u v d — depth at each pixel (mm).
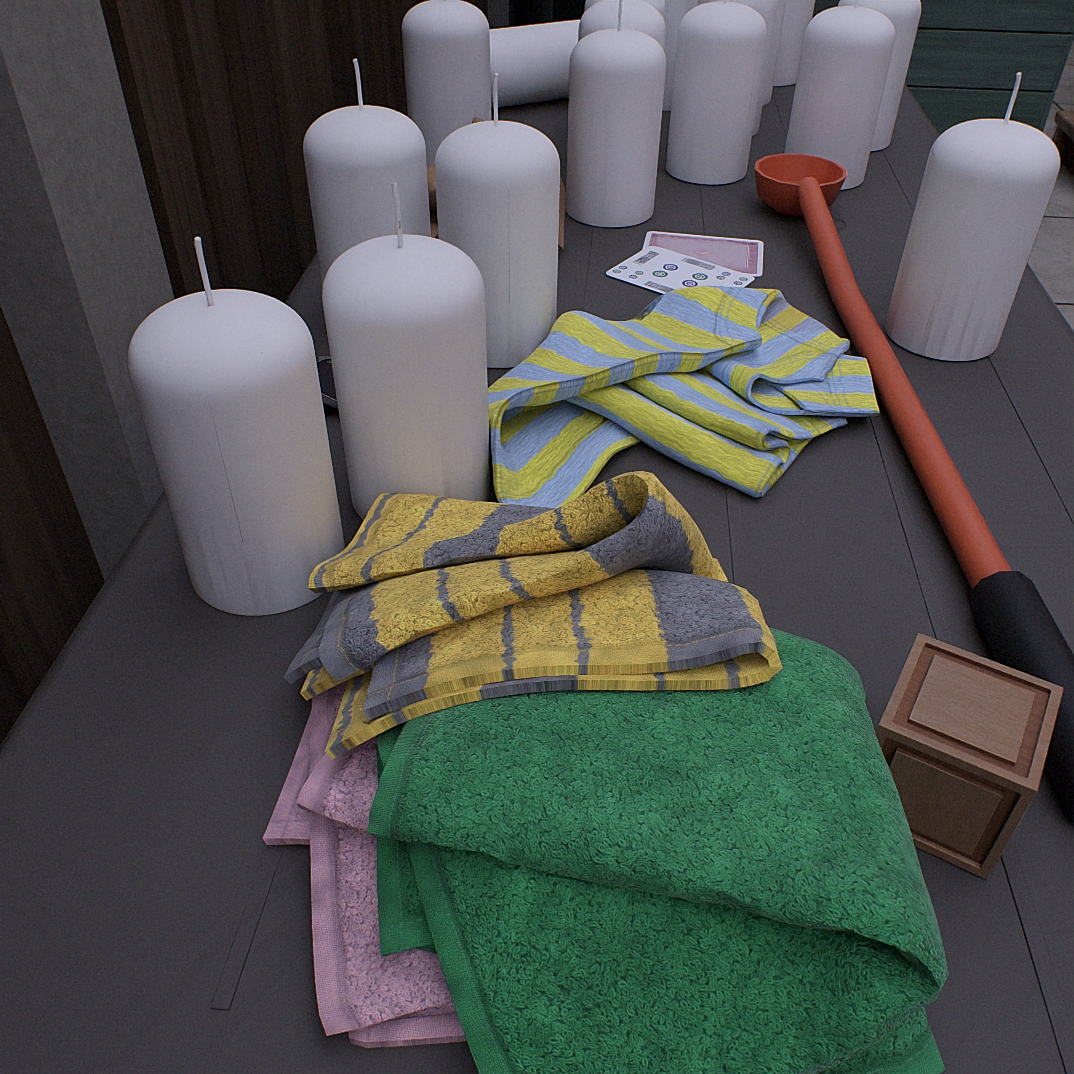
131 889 326
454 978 276
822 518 482
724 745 296
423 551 378
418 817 283
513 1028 268
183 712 384
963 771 313
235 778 361
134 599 433
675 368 537
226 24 766
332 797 316
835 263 655
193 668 402
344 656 334
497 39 929
